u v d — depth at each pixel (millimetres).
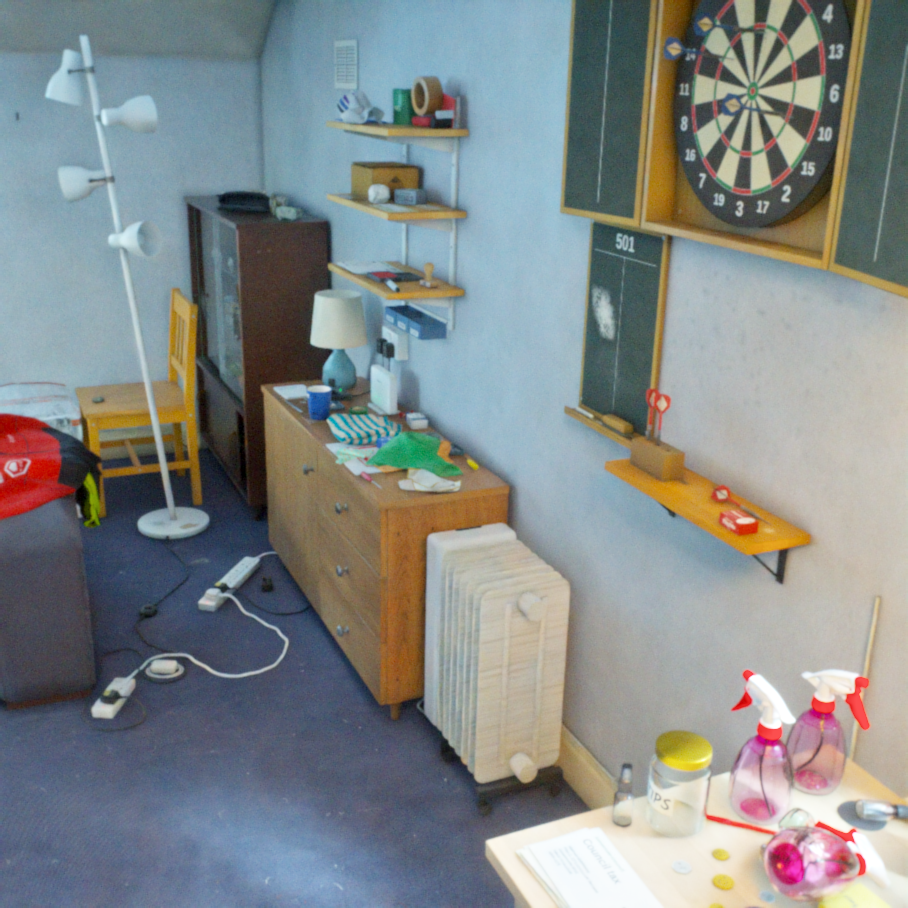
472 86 2886
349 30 3707
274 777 2805
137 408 4342
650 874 1429
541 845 1464
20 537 2956
